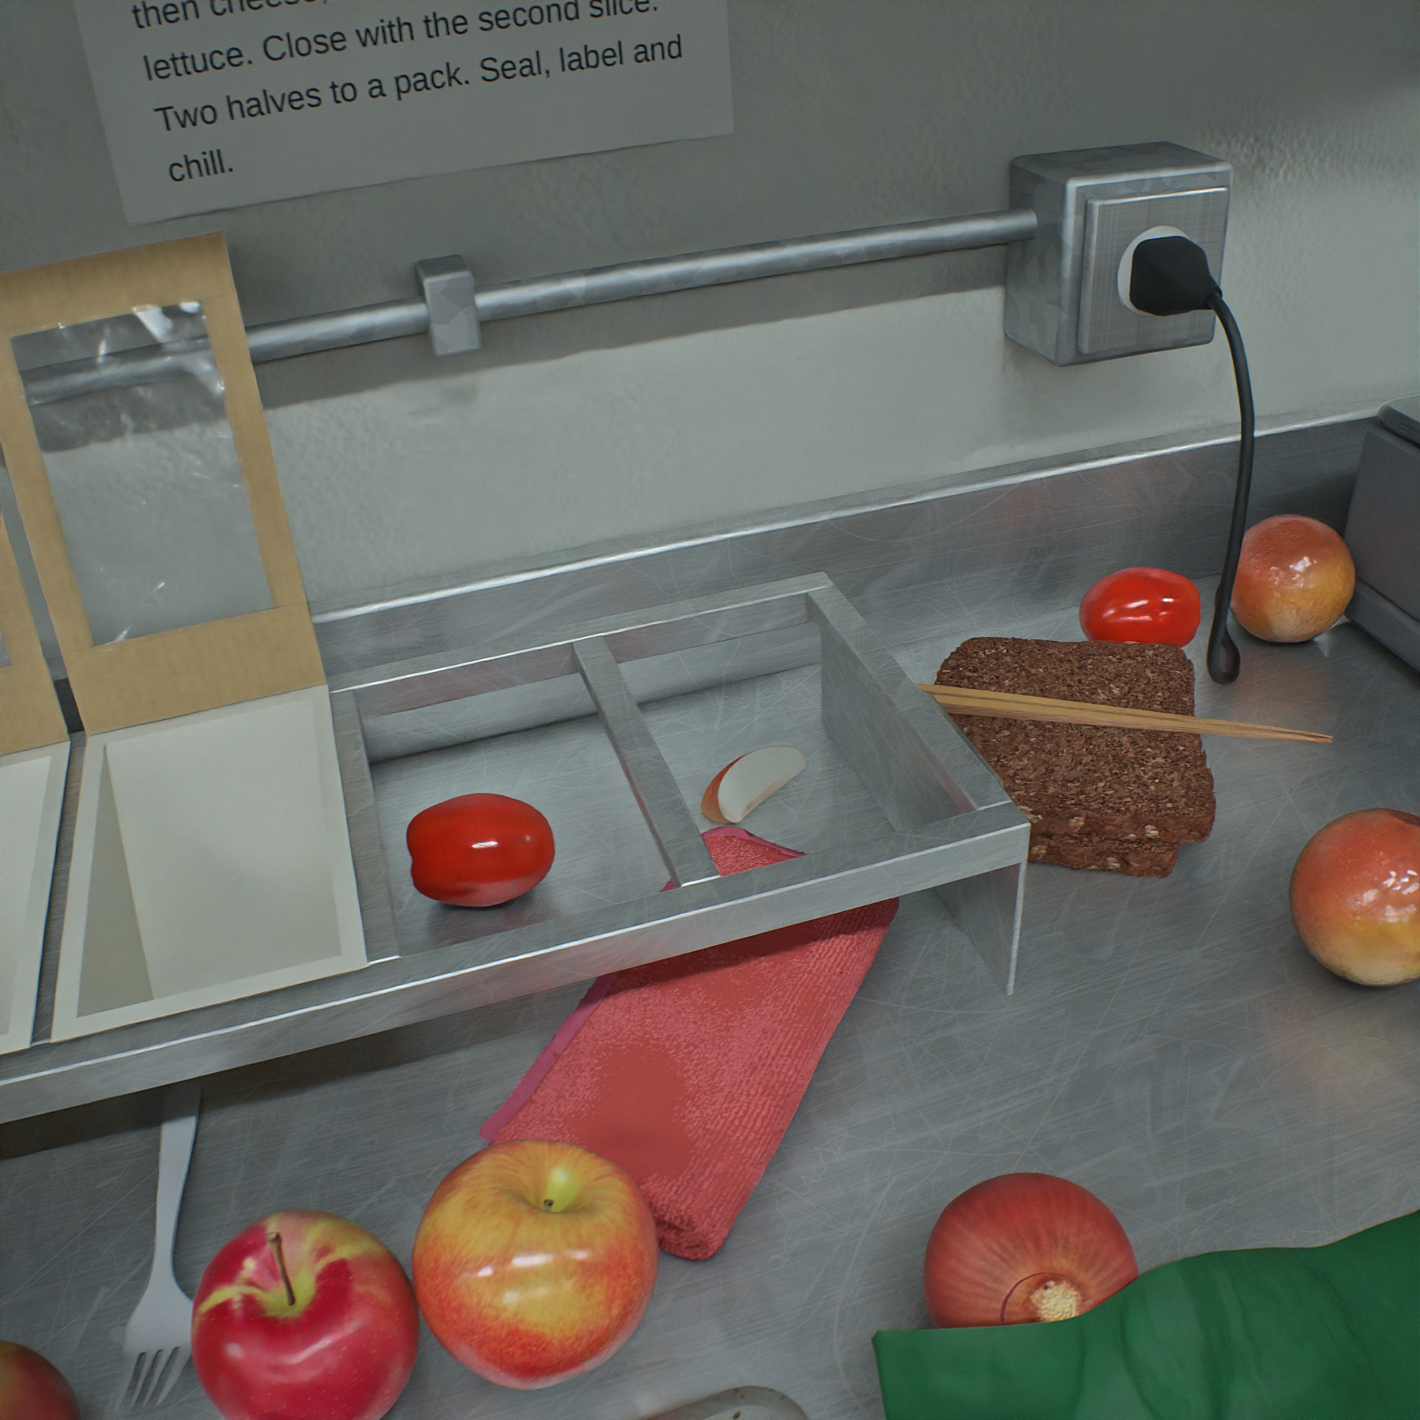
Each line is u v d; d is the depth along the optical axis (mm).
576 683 769
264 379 667
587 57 625
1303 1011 561
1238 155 758
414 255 657
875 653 637
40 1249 501
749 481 782
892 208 717
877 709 665
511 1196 422
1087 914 621
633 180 668
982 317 768
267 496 607
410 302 636
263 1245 417
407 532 736
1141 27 699
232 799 617
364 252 648
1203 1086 533
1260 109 746
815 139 684
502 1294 401
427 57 604
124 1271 492
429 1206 431
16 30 548
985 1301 399
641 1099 511
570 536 767
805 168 691
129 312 565
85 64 565
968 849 524
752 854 624
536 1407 441
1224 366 837
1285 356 847
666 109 649
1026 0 674
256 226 626
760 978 561
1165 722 680
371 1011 478
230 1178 527
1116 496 811
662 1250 490
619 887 659
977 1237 410
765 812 700
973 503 783
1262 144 759
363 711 652
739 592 693
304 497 707
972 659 749
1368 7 729
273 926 608
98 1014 469
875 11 656
